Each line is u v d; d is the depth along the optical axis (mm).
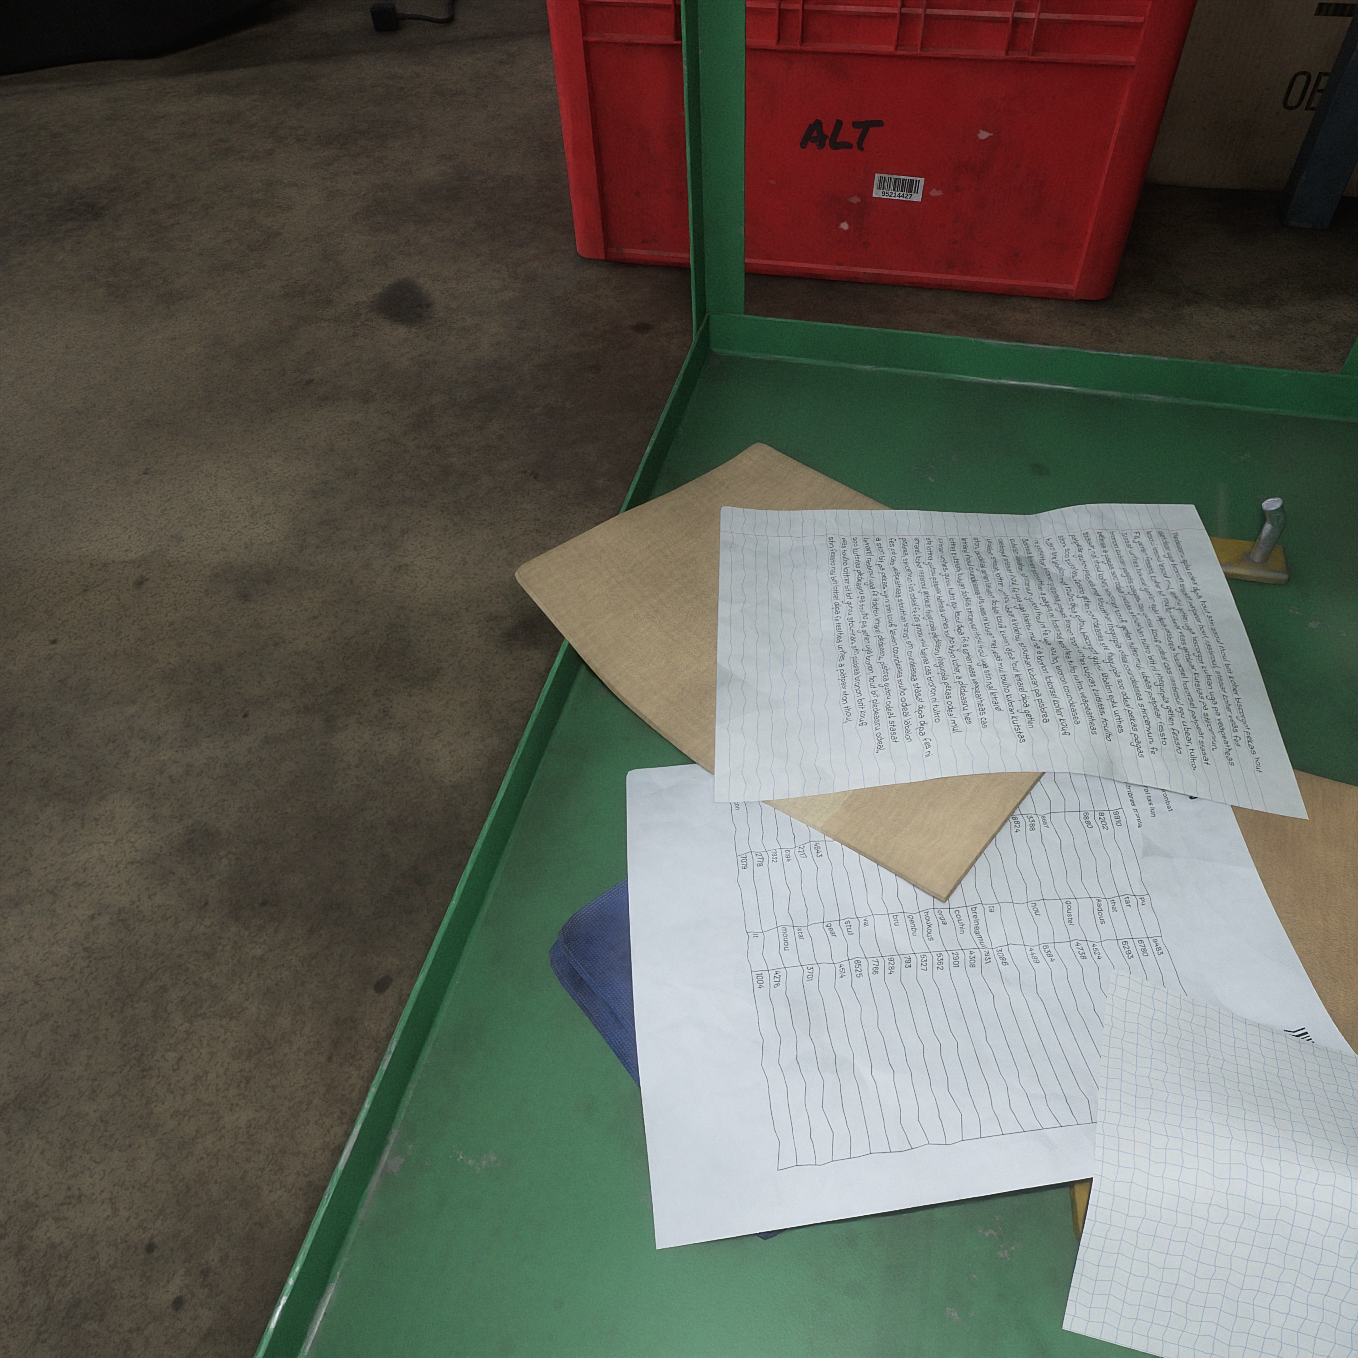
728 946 441
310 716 808
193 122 1529
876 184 1086
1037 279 1124
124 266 1266
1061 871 452
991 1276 374
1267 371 663
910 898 446
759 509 632
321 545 933
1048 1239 381
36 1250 575
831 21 982
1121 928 440
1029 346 689
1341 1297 344
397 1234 390
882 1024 409
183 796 765
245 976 673
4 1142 613
